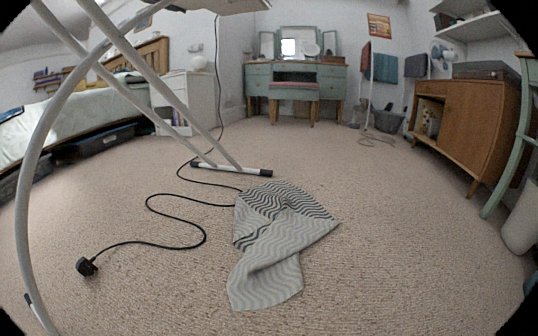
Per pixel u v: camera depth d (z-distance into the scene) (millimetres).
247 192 615
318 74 1639
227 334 191
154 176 730
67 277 214
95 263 287
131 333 150
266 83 1790
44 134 133
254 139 1224
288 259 352
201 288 286
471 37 321
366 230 430
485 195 485
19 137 398
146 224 452
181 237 419
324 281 300
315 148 1055
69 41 122
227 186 650
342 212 511
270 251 368
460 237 321
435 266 265
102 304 190
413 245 349
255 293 279
